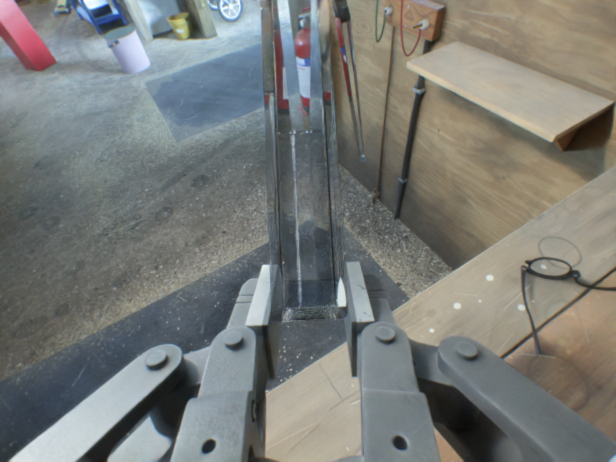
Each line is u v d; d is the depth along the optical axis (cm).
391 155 152.9
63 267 178.5
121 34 309.4
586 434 5.7
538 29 76.1
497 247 55.8
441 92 109.7
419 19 99.4
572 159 82.9
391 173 160.1
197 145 238.5
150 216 196.7
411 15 101.3
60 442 6.1
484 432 7.7
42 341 151.7
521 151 94.1
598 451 5.4
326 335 139.4
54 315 159.9
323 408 43.1
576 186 85.1
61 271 176.9
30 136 271.7
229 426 5.7
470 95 77.6
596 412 39.7
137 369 7.7
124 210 202.5
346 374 45.4
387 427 5.5
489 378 6.9
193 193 205.8
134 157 237.2
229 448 5.4
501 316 48.3
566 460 5.3
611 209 58.3
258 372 8.5
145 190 212.6
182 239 182.4
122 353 143.8
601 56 68.3
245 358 7.8
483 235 123.9
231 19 389.2
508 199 106.0
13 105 312.0
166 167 225.7
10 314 163.0
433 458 5.0
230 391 7.0
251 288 11.5
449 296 51.1
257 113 257.3
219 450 5.3
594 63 69.8
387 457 5.1
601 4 64.5
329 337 138.7
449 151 119.1
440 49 92.8
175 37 381.2
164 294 161.2
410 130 128.9
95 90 313.8
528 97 73.8
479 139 105.0
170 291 162.0
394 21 108.5
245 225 184.3
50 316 159.7
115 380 7.4
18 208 214.3
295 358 134.6
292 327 143.2
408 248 163.1
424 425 5.5
